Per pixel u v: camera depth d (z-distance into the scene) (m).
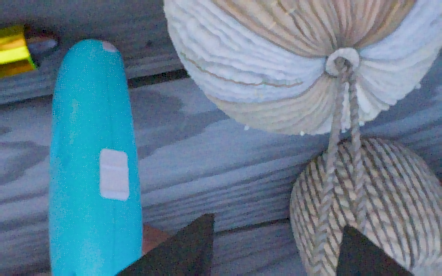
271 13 0.163
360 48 0.172
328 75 0.176
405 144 0.316
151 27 0.242
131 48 0.247
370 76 0.177
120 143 0.195
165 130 0.280
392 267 0.082
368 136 0.307
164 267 0.077
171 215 0.320
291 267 0.373
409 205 0.266
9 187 0.286
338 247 0.268
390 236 0.258
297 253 0.364
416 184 0.276
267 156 0.303
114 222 0.174
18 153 0.273
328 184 0.151
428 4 0.169
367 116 0.191
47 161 0.279
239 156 0.300
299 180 0.307
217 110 0.277
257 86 0.175
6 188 0.286
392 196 0.270
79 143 0.192
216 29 0.171
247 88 0.179
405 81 0.184
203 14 0.172
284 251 0.360
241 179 0.311
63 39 0.238
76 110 0.204
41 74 0.247
